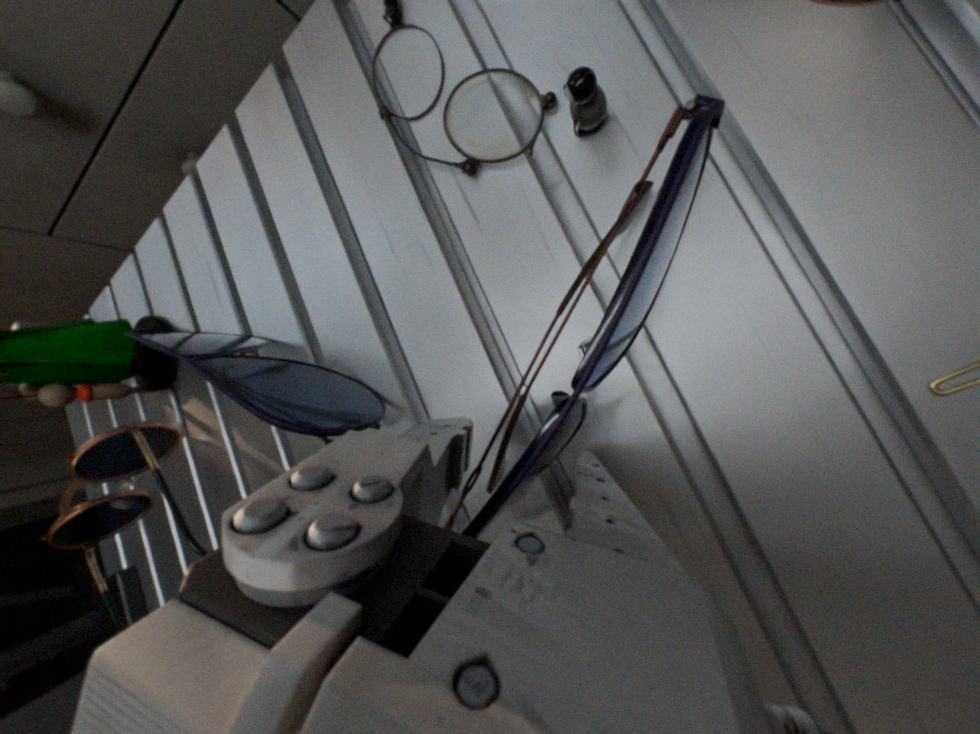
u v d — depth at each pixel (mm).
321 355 204
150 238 267
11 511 1209
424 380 166
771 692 114
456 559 56
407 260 167
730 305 114
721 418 116
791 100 105
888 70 96
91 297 645
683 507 122
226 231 226
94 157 442
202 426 248
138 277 280
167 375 254
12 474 1186
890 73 96
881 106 97
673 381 122
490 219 148
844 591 105
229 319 229
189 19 358
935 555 96
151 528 286
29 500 1193
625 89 124
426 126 159
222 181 226
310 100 190
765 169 109
